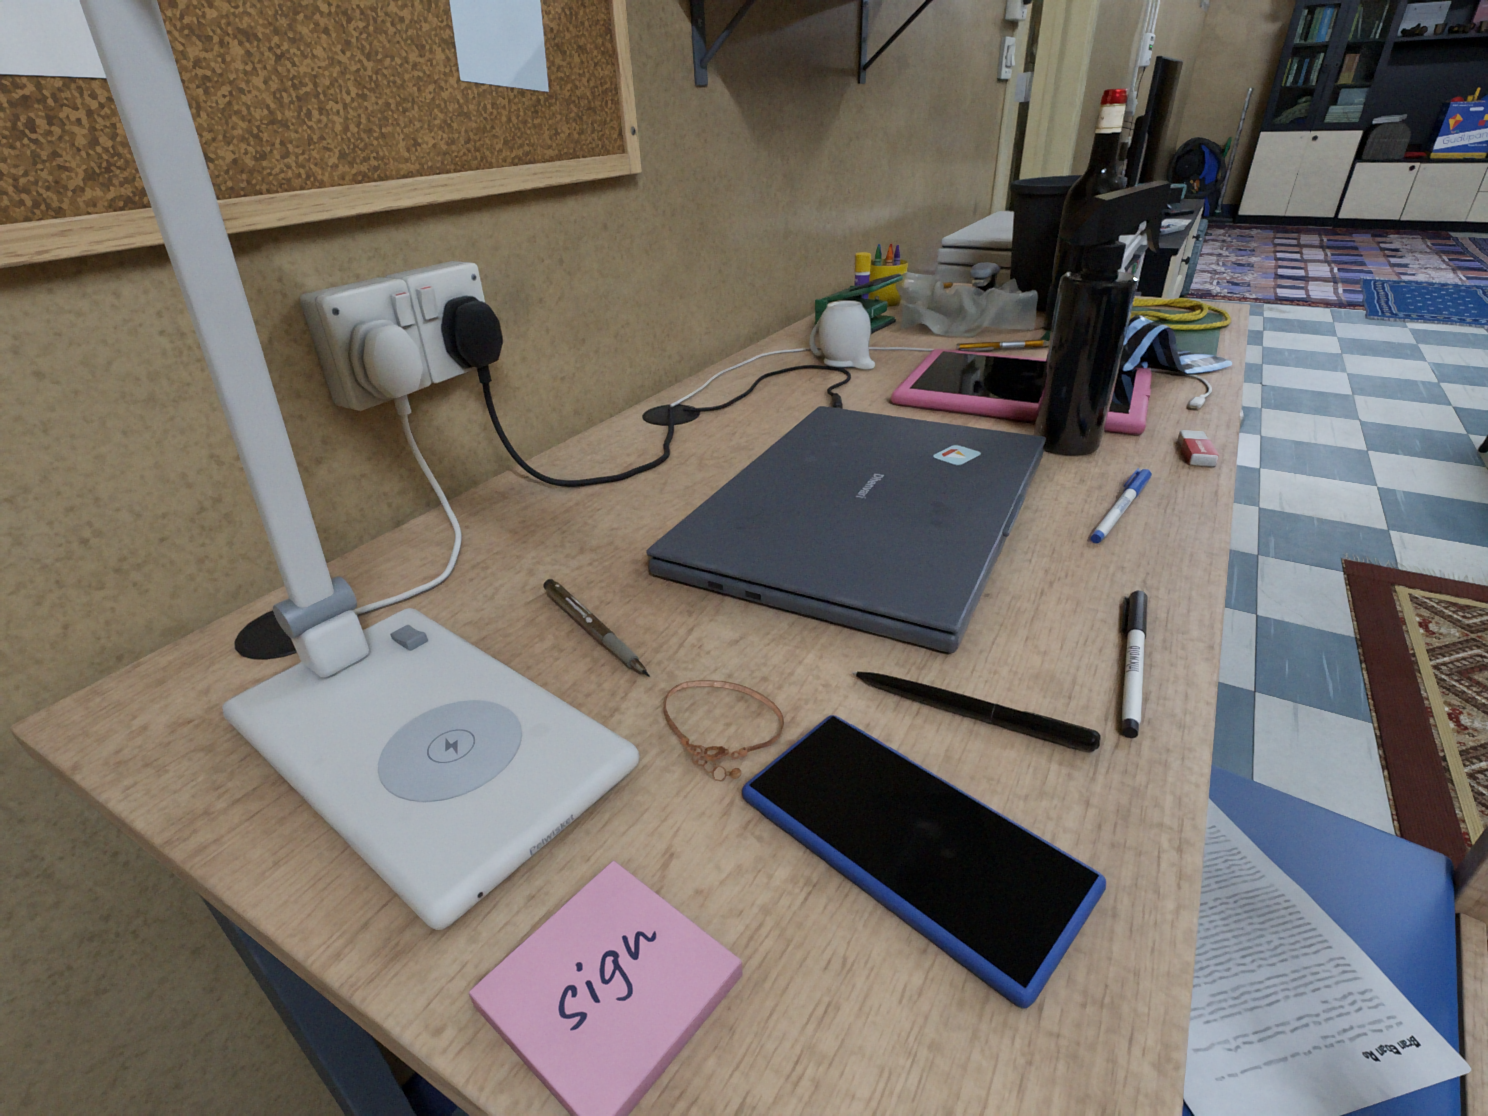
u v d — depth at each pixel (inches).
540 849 14.17
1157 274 114.78
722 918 12.84
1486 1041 22.30
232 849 14.42
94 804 16.20
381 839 13.64
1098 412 27.48
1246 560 76.03
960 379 34.42
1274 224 249.73
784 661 18.66
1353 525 81.20
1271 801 28.93
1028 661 18.33
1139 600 19.60
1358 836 27.46
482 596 21.65
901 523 22.43
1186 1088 20.63
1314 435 101.99
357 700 16.91
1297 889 25.56
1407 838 47.52
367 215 22.91
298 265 21.54
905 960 12.11
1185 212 140.24
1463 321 145.79
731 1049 11.06
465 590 21.95
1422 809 49.34
